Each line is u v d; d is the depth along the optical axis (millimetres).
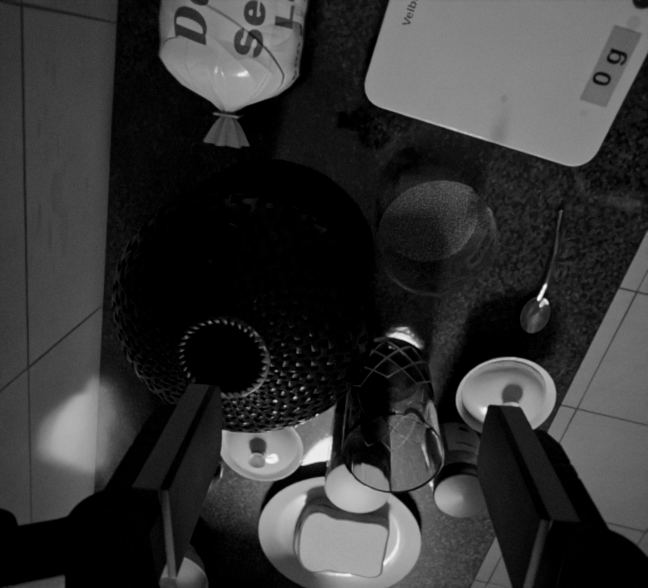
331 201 523
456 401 545
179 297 416
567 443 1621
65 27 403
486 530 671
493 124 463
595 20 425
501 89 452
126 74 494
